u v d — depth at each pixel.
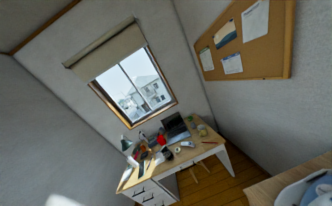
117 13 0.671
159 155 0.758
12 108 0.567
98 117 0.975
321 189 0.190
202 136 0.696
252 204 0.298
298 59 0.260
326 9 0.185
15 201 0.429
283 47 0.270
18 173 0.475
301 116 0.322
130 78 0.943
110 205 0.784
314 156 0.346
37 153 0.569
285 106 0.354
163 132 1.016
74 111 0.918
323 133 0.289
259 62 0.352
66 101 0.871
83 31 0.687
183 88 0.963
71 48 0.718
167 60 0.838
